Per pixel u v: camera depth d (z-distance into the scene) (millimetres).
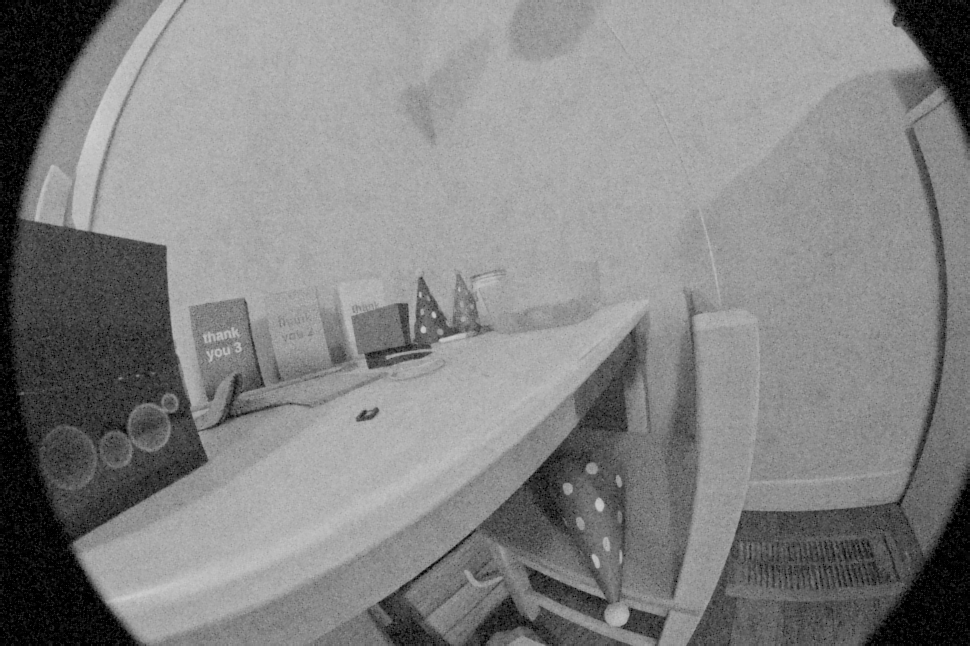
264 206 370
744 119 238
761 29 150
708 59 237
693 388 380
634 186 396
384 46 603
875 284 142
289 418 141
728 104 247
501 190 601
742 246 295
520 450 148
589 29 348
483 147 613
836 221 178
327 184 478
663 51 280
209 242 286
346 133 514
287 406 175
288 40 352
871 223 134
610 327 237
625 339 344
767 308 280
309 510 50
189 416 67
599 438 380
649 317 424
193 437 66
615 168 411
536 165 522
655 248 396
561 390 138
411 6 708
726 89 239
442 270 705
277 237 392
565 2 351
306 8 363
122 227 143
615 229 438
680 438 304
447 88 665
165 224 214
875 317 145
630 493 241
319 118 456
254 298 351
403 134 651
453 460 81
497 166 595
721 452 87
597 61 366
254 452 86
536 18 410
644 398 369
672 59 277
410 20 700
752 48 178
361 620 114
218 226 299
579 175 462
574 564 168
